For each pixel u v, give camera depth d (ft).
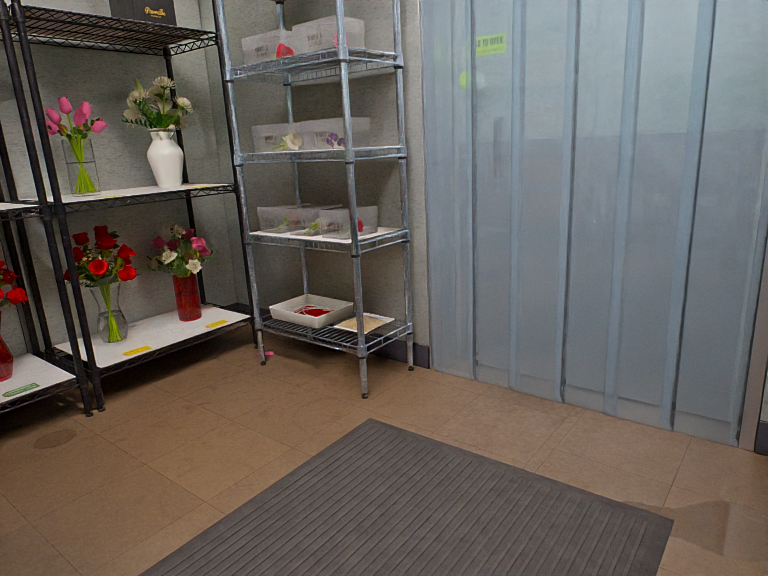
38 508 4.601
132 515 4.448
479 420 5.649
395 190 6.651
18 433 5.886
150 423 5.952
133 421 6.016
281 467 5.005
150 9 6.549
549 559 3.719
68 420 6.118
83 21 5.936
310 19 6.832
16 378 6.025
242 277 9.060
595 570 3.600
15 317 6.689
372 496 4.480
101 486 4.861
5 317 6.605
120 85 7.331
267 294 8.748
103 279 6.545
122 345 6.894
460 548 3.862
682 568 3.622
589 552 3.756
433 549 3.866
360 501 4.421
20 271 6.540
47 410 6.390
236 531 4.147
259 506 4.422
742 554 3.712
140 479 4.935
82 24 5.603
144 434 5.724
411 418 5.762
